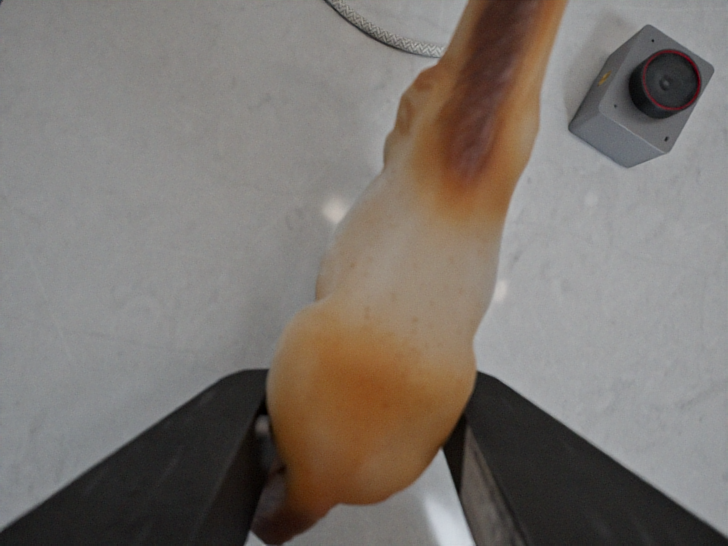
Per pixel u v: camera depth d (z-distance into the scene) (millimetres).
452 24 209
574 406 205
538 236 207
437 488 198
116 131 195
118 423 189
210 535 59
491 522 65
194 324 193
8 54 193
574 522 56
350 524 194
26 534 54
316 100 202
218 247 196
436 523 197
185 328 193
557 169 210
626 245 210
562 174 210
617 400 206
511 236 206
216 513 61
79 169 193
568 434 76
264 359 195
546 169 209
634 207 212
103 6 197
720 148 217
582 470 66
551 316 206
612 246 210
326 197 200
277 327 196
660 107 180
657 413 208
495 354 203
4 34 193
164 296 193
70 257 191
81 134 193
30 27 194
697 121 216
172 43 199
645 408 207
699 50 218
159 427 79
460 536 198
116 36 197
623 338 208
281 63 202
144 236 193
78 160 193
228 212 197
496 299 204
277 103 201
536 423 80
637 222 211
